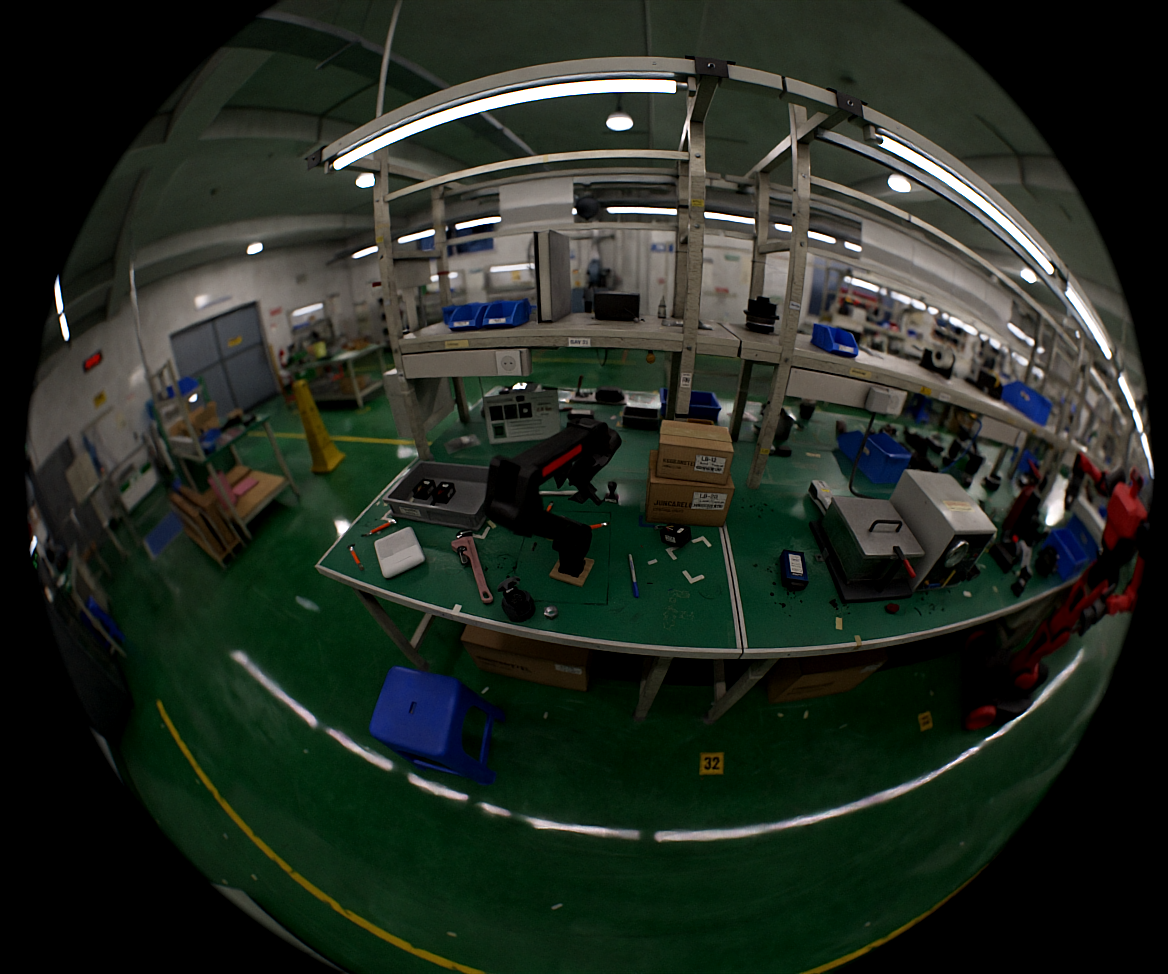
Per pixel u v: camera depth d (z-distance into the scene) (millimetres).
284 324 5160
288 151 1123
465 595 753
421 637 1253
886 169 1755
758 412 1688
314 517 2118
